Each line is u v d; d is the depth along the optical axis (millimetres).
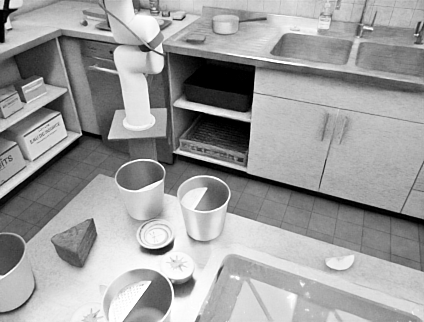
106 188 1066
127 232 927
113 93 2387
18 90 2292
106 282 808
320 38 2128
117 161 2634
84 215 977
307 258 860
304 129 2004
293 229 2097
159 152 2558
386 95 1723
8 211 2224
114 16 1095
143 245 864
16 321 736
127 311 655
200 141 2612
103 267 841
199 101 2303
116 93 2376
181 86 2379
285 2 2213
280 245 892
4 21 721
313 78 1820
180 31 2191
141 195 881
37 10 2597
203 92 2246
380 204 2079
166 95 2254
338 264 826
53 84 2534
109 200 1024
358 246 1995
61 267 841
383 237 2046
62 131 2622
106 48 2204
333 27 2174
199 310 697
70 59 2419
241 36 2135
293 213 2202
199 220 836
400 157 1870
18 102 2232
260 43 2035
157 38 1153
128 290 690
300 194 2340
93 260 857
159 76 2157
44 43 2347
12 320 737
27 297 764
